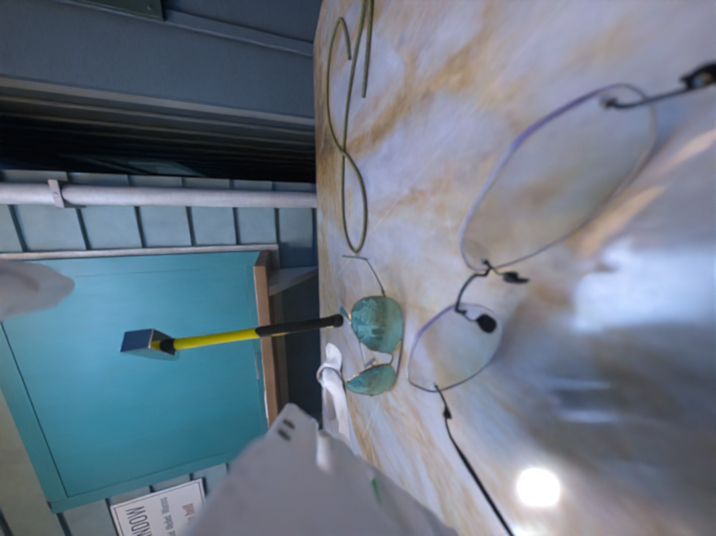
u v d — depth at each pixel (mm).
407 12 168
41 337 742
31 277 55
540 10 86
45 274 63
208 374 938
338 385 452
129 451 907
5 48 626
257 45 796
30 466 848
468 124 121
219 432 1009
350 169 322
